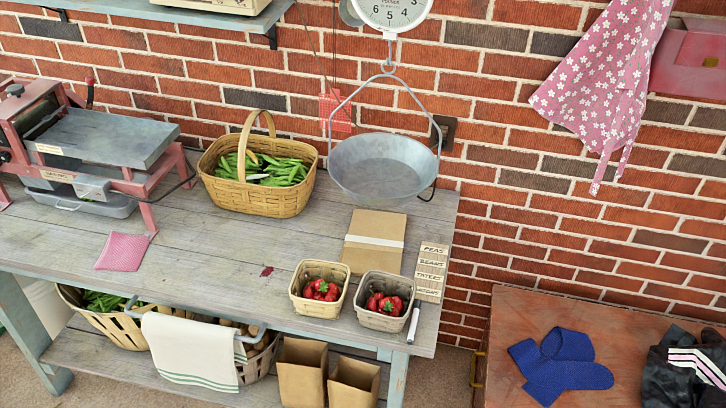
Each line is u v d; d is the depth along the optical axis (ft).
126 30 5.154
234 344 4.584
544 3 4.123
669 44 3.826
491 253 5.915
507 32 4.330
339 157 4.396
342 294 4.070
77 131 4.835
